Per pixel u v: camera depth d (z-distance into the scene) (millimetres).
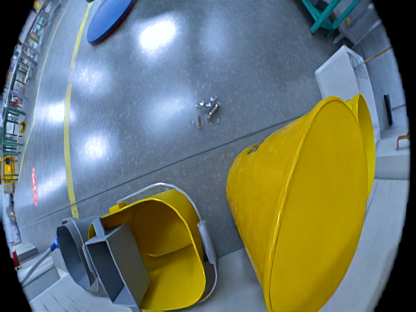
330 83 432
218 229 524
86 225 386
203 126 536
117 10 517
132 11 564
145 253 511
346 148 113
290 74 544
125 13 536
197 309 291
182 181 530
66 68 561
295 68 545
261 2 562
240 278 362
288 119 536
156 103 540
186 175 531
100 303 274
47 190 530
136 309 241
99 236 248
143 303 274
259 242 149
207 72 544
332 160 113
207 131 536
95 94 546
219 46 548
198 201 528
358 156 113
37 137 548
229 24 553
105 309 254
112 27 527
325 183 112
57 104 551
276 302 108
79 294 265
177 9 558
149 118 539
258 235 155
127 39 555
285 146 151
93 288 348
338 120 114
